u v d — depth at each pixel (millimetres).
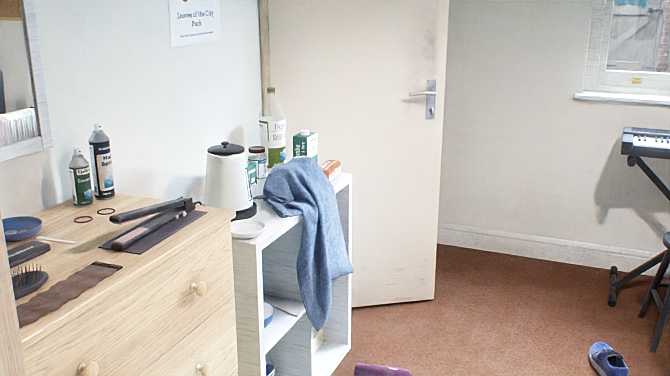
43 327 1159
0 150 1576
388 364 2761
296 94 2841
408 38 2870
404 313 3168
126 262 1413
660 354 2831
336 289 2791
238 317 2074
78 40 1791
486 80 3609
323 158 2952
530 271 3604
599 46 3422
